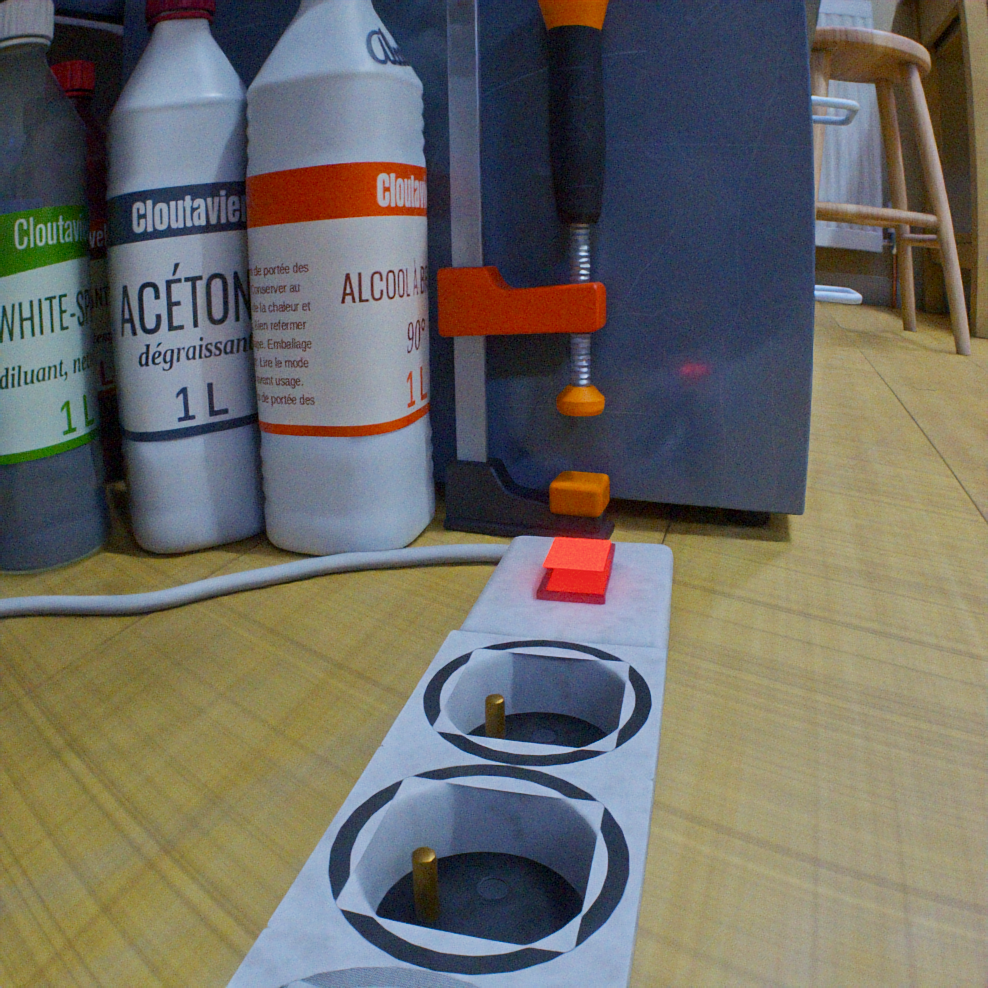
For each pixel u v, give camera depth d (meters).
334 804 0.206
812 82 1.076
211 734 0.235
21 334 0.324
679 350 0.372
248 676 0.270
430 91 0.384
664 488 0.391
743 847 0.182
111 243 0.346
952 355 1.057
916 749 0.208
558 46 0.327
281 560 0.372
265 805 0.204
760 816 0.192
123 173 0.331
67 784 0.204
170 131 0.330
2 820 0.184
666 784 0.209
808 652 0.272
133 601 0.312
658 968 0.148
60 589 0.339
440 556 0.359
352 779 0.216
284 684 0.266
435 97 0.384
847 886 0.162
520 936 0.129
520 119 0.372
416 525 0.385
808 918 0.155
